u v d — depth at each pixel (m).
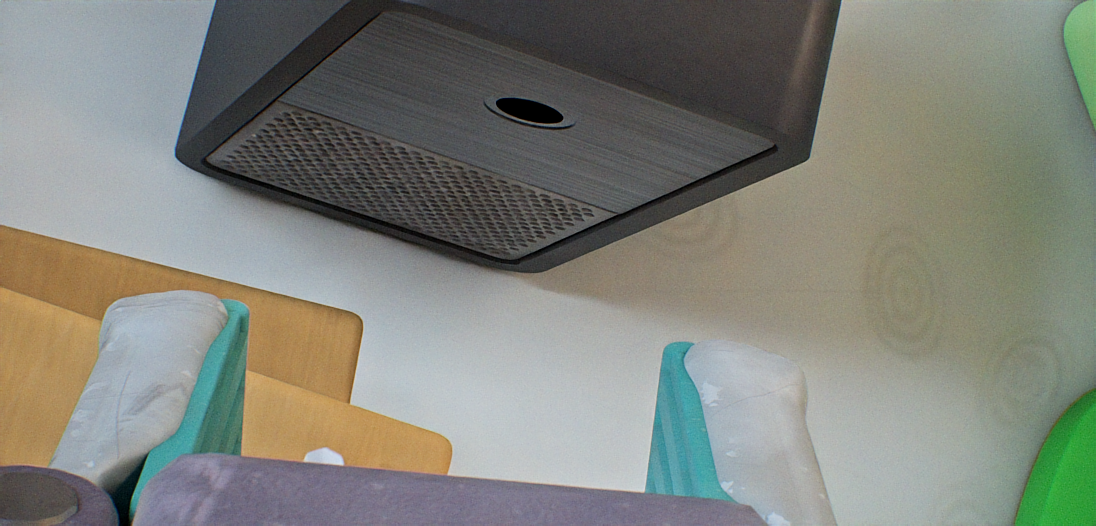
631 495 0.124
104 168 0.386
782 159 0.315
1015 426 0.437
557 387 0.407
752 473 0.209
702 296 0.419
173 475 0.121
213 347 0.224
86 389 0.215
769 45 0.306
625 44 0.299
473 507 0.121
